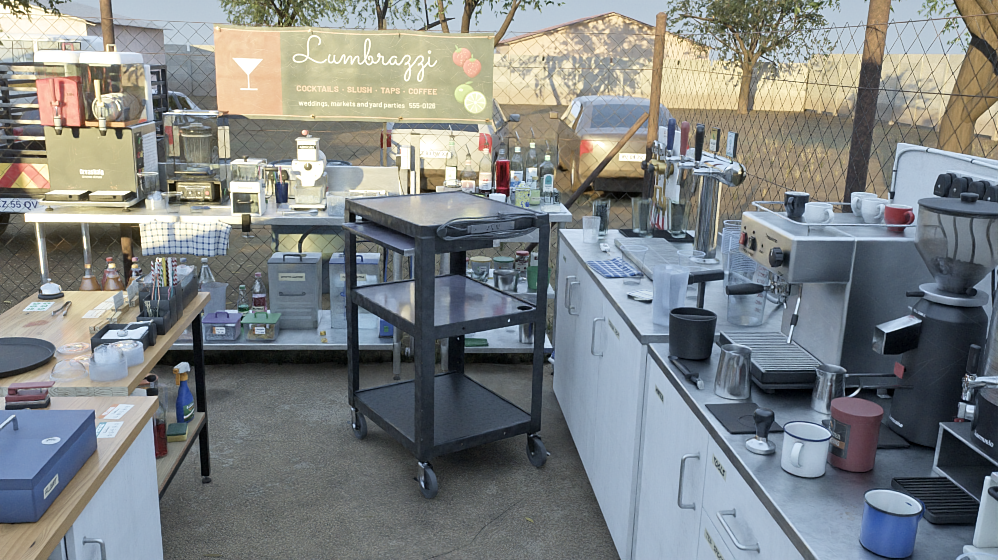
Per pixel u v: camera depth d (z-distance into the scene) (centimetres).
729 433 182.3
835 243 195.5
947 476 163.7
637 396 252.7
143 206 438.9
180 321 290.7
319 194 456.6
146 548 222.9
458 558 294.3
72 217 414.1
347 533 307.5
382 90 477.5
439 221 319.9
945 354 173.4
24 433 182.8
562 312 385.1
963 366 173.2
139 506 217.0
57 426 186.6
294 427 392.1
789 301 229.2
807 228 204.5
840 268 197.1
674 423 216.0
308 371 460.6
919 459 172.9
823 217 201.1
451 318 333.1
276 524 311.9
